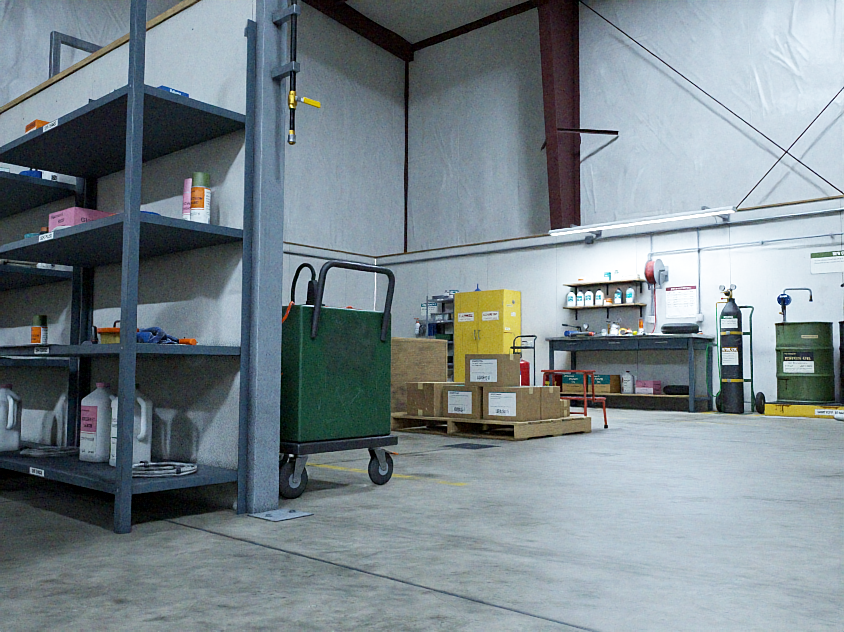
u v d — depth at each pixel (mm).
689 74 10559
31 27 9080
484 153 12875
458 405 5656
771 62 9834
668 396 9143
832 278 8481
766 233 8975
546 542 2134
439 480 3309
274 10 2659
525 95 12362
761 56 9923
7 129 4144
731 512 2603
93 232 2483
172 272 2933
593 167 11488
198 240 2626
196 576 1765
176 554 1971
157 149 2919
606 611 1527
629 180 11081
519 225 12325
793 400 8082
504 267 11458
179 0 10631
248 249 2584
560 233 10016
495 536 2207
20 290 3906
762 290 8970
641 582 1737
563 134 11304
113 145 2870
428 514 2534
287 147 11995
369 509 2618
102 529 2269
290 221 11973
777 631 1416
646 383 9441
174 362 2889
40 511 2545
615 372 10160
